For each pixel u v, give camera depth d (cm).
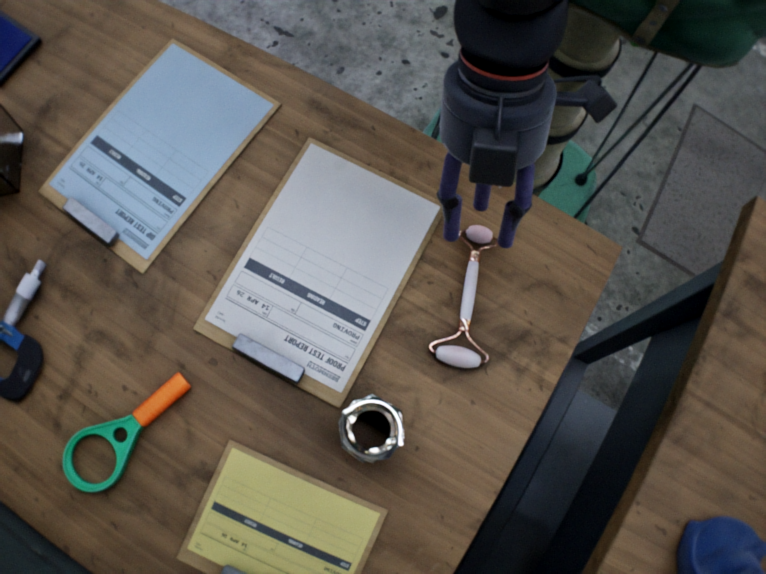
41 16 71.7
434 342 62.8
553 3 39.2
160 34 71.5
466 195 68.1
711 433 68.0
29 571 47.1
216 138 67.9
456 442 61.5
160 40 71.3
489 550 131.4
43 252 64.0
